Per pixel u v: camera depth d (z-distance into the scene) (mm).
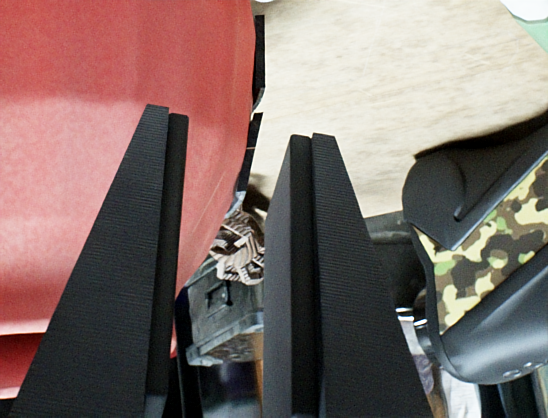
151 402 114
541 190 476
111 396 109
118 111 306
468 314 487
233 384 4090
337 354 117
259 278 587
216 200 338
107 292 117
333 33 408
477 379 494
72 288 117
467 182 499
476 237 490
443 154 509
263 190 543
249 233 517
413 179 514
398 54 429
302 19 396
